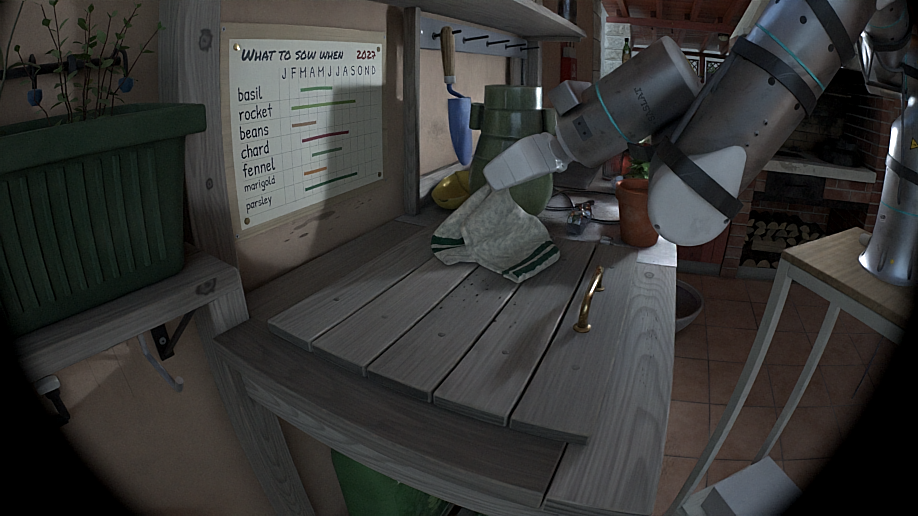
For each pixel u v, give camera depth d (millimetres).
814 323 1624
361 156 814
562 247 718
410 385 380
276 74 604
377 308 522
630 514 225
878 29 351
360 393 385
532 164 544
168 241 308
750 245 2446
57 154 196
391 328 478
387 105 889
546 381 382
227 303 470
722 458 990
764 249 2345
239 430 509
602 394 354
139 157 271
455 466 294
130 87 333
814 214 2485
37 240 188
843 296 449
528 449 312
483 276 617
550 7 1969
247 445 513
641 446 296
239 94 546
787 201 2071
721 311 1956
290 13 621
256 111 578
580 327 469
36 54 274
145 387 407
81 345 202
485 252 676
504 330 477
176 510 396
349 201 808
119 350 379
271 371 402
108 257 252
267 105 596
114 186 253
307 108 672
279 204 635
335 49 715
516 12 916
